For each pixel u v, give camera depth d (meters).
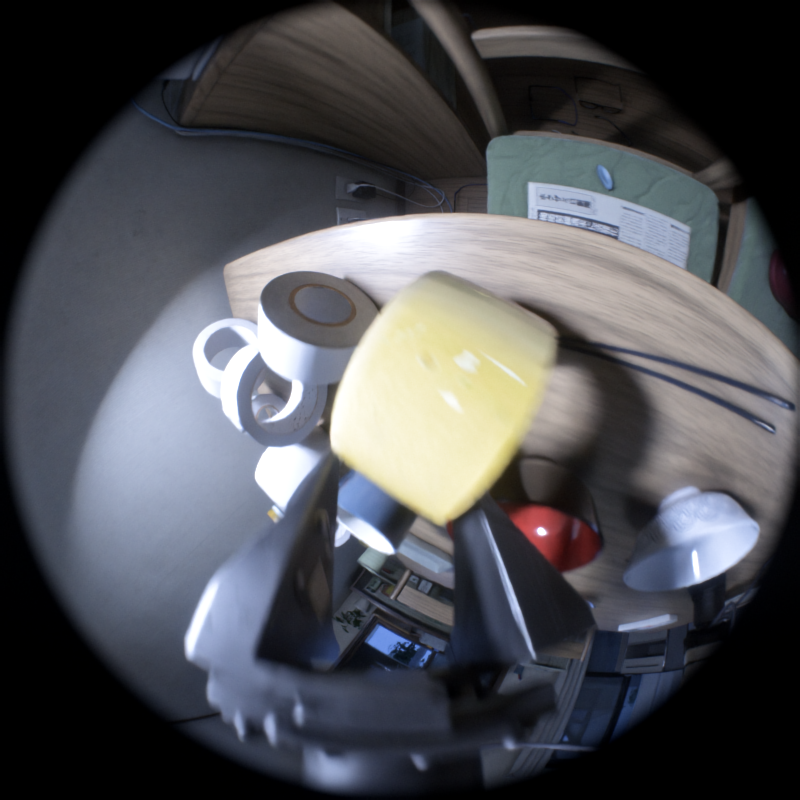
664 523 0.072
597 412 0.112
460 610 0.063
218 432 0.385
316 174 0.353
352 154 0.347
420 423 0.057
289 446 0.235
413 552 0.408
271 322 0.104
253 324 0.269
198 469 0.349
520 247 0.093
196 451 0.341
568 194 0.182
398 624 1.130
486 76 0.073
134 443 0.215
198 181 0.169
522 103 0.248
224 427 0.397
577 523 0.124
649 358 0.076
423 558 0.400
